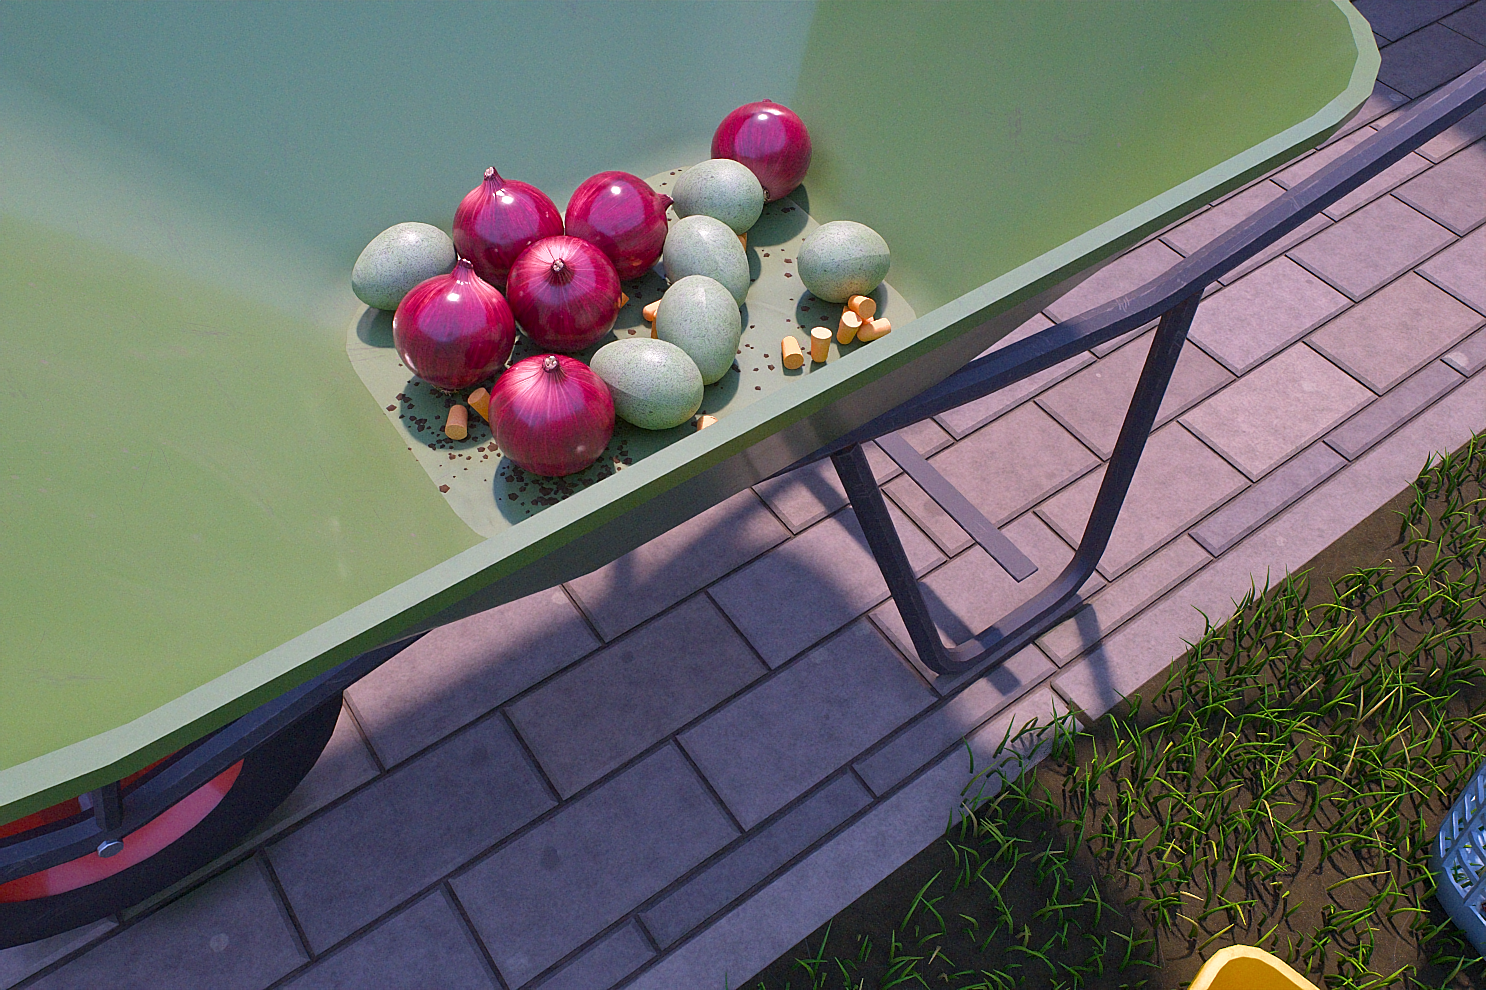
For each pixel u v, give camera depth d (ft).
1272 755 3.215
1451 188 5.048
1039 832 3.183
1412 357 4.384
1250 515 3.888
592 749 3.296
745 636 3.553
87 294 2.295
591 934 2.983
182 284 2.519
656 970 2.926
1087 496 3.919
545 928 2.982
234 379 2.366
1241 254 2.848
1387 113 5.421
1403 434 4.138
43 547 1.689
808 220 3.056
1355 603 3.683
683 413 2.484
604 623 3.555
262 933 2.954
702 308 2.562
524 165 2.999
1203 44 2.356
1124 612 3.634
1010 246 2.700
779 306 2.846
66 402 1.987
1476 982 2.968
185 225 2.585
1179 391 4.239
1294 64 2.172
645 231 2.715
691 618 3.575
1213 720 3.411
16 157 2.369
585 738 3.316
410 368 2.512
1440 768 3.336
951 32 2.770
